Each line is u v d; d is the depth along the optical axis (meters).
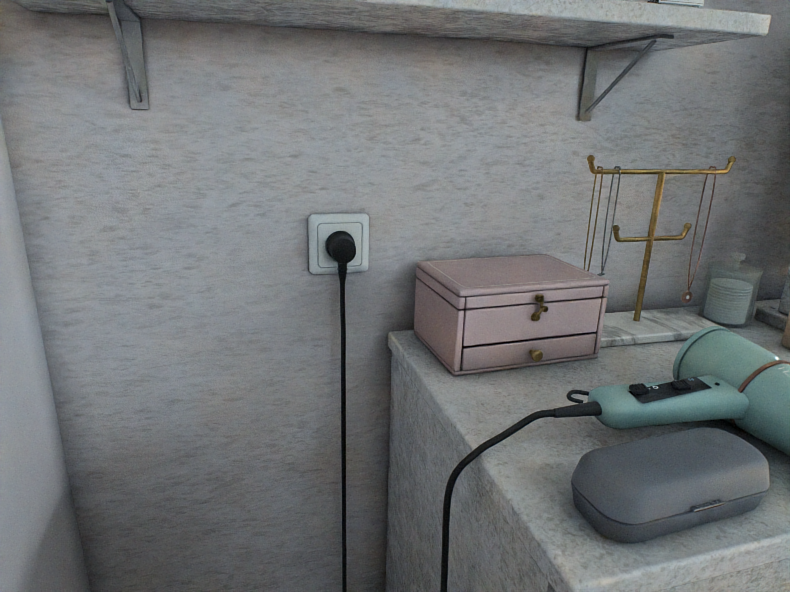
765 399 0.510
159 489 0.796
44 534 0.653
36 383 0.660
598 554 0.395
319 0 0.496
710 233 0.927
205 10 0.557
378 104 0.713
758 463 0.426
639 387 0.524
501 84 0.749
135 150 0.653
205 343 0.748
